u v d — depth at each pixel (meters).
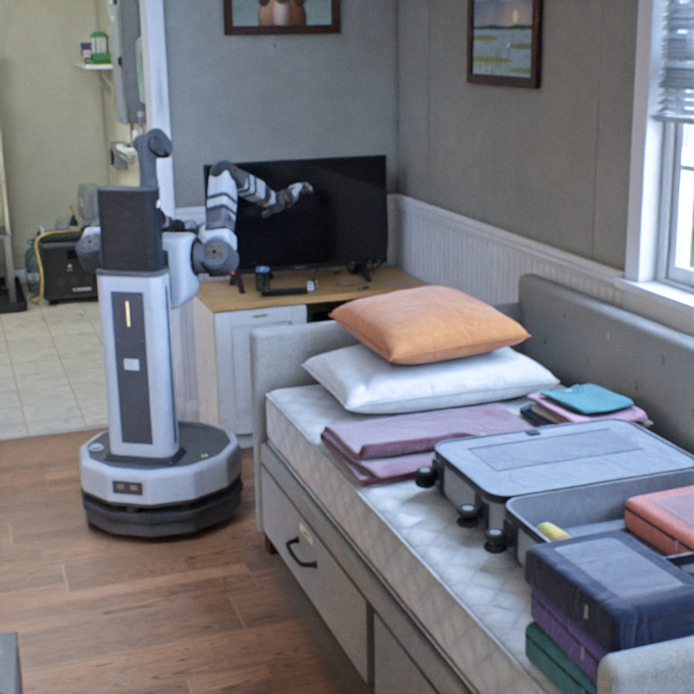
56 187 7.275
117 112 5.997
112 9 5.789
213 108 4.433
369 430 2.881
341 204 4.473
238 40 4.399
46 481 4.109
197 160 4.463
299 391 3.334
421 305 3.151
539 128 3.587
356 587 2.674
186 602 3.225
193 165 4.463
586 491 2.337
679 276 3.070
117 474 3.530
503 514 2.312
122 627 3.096
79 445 4.460
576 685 1.754
